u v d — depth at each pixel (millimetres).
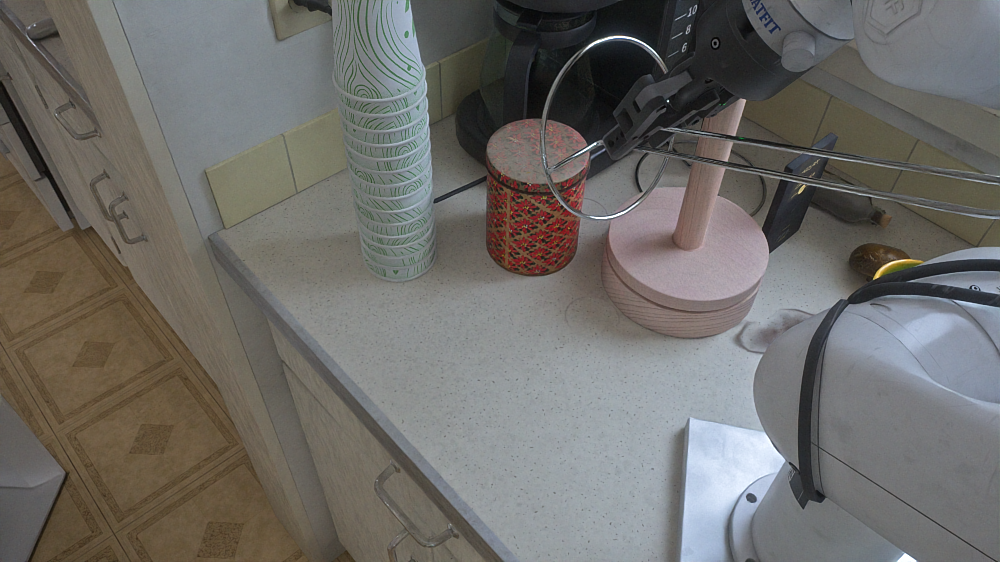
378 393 723
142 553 1540
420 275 818
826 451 360
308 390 987
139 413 1752
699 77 524
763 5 472
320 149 887
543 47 807
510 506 651
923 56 364
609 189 919
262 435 1138
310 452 1253
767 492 593
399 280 812
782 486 547
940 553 319
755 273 754
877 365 337
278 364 1068
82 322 1920
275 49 778
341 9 602
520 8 790
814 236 873
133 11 660
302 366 926
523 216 762
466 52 961
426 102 698
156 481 1643
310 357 770
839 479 360
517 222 770
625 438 696
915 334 358
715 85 544
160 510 1600
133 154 804
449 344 762
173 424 1735
